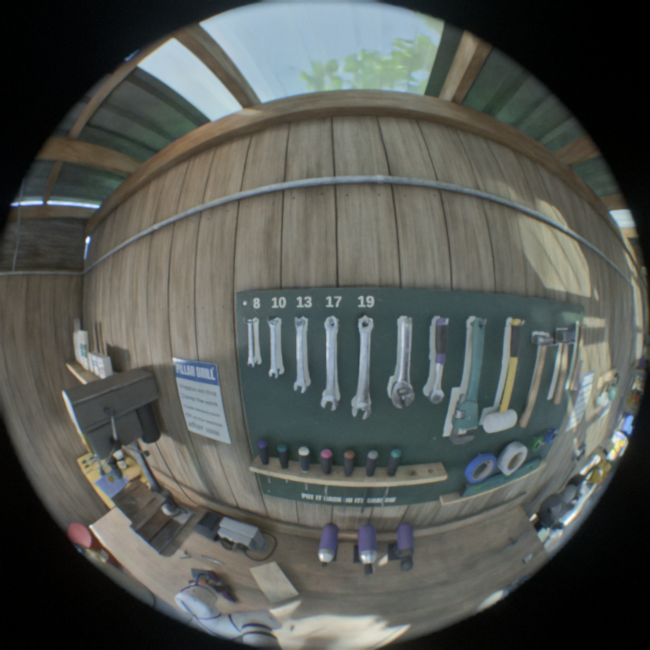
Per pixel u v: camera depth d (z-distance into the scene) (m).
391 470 0.430
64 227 0.467
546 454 0.353
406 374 0.413
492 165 0.350
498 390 0.405
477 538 0.327
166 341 0.593
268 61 0.245
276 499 0.586
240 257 0.514
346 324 0.463
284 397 0.506
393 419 0.463
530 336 0.373
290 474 0.463
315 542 0.537
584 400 0.301
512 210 0.361
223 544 0.445
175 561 0.235
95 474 0.459
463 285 0.425
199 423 0.594
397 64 0.230
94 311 0.727
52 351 0.482
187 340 0.573
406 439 0.462
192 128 0.537
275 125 0.457
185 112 0.409
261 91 0.416
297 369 0.453
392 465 0.428
